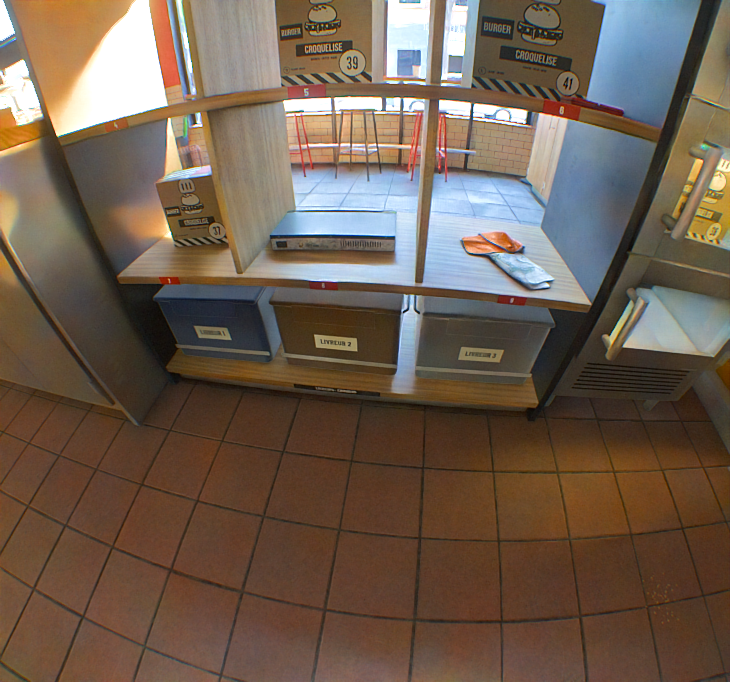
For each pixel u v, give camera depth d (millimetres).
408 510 790
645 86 404
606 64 504
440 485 840
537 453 899
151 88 704
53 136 479
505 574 659
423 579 662
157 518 733
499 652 529
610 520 728
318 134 3201
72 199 600
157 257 817
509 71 512
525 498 800
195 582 627
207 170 754
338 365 989
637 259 564
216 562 669
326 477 857
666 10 305
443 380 982
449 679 495
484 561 686
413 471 872
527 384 968
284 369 1010
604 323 688
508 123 2864
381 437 952
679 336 843
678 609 524
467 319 808
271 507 787
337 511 787
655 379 836
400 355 1058
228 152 576
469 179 2991
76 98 493
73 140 490
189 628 547
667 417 963
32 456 810
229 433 947
